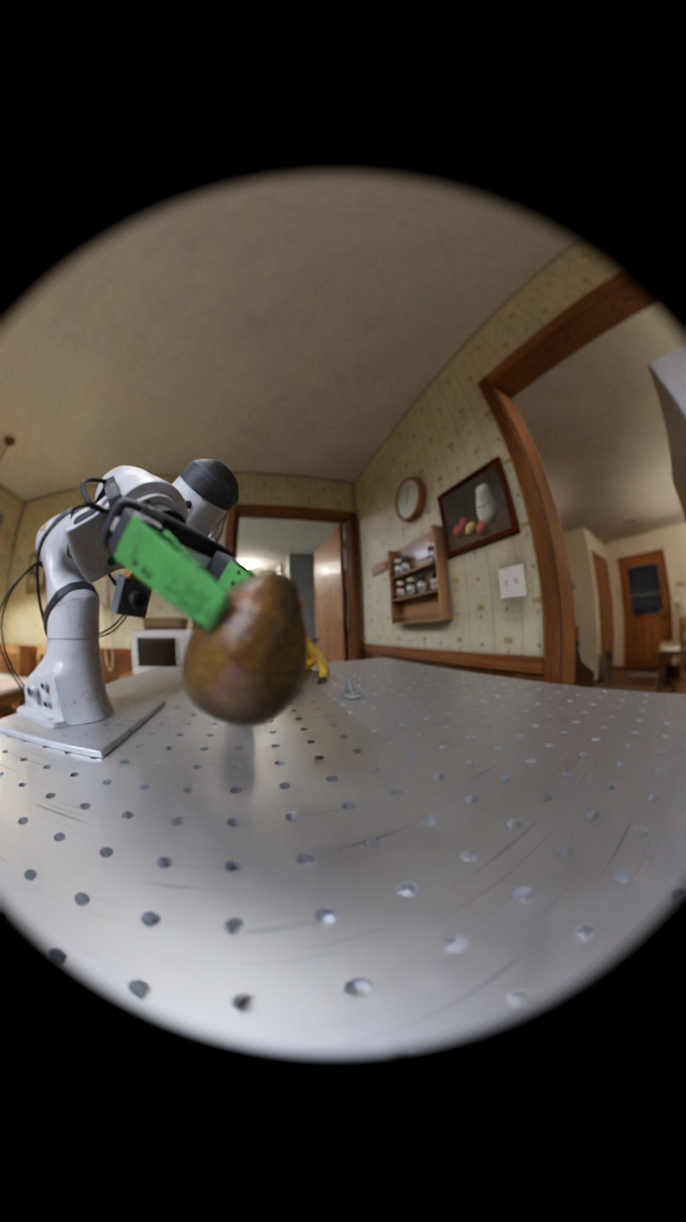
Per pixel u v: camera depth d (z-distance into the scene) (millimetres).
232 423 1276
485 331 517
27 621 1119
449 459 990
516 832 108
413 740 314
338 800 193
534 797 139
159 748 259
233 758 267
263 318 566
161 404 932
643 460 824
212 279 284
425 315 544
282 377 966
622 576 2631
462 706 430
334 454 1748
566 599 583
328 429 1453
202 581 107
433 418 1034
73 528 128
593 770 134
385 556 1674
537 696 398
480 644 909
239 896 78
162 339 506
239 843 127
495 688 515
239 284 350
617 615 2782
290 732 364
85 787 128
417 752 277
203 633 112
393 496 1524
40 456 752
